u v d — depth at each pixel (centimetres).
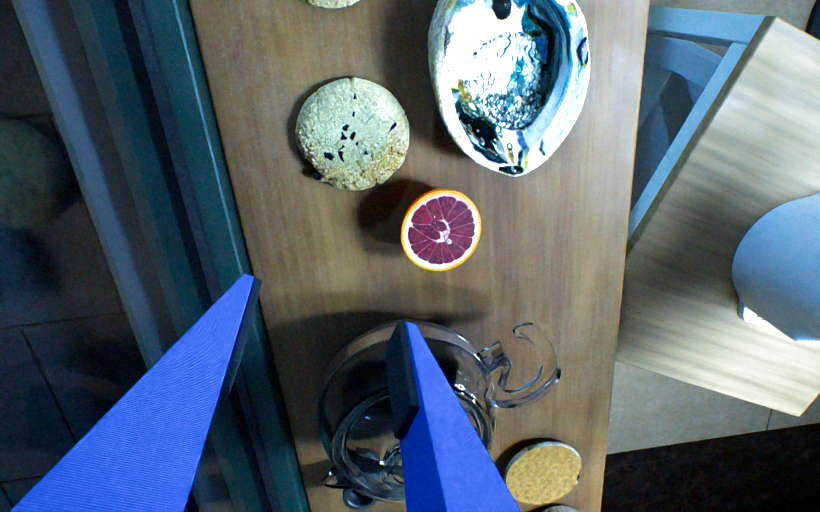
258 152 45.3
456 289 53.1
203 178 43.2
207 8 40.3
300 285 51.0
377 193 48.0
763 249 62.6
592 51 44.8
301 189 47.1
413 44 43.1
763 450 153.8
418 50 43.3
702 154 59.8
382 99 43.5
